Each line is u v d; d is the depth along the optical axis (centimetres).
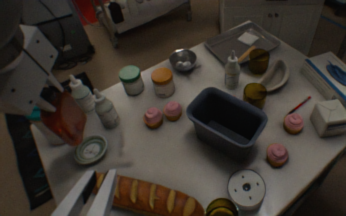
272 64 99.5
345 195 144.6
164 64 105.6
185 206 62.6
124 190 64.8
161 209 62.5
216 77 100.0
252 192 64.9
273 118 86.1
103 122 81.1
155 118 81.3
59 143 78.5
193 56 104.3
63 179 72.0
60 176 72.7
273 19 201.5
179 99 92.3
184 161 75.5
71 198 22.3
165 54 233.0
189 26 264.3
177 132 82.6
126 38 250.5
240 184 66.5
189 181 71.3
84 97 82.4
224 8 192.3
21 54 39.2
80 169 74.1
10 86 38.2
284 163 74.8
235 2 189.4
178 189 69.8
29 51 41.3
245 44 114.4
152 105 90.5
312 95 93.1
